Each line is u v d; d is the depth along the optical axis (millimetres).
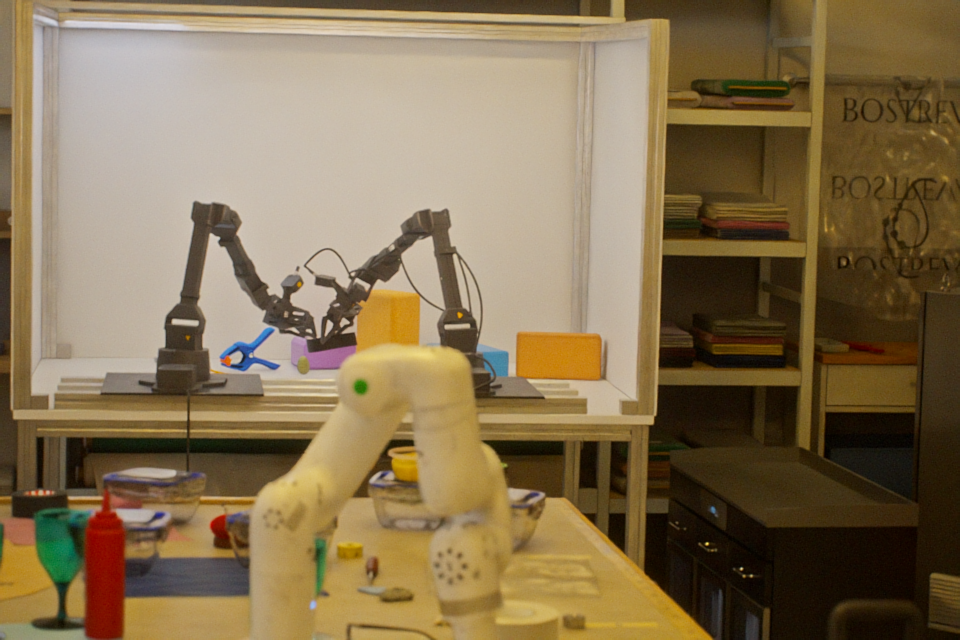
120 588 3347
